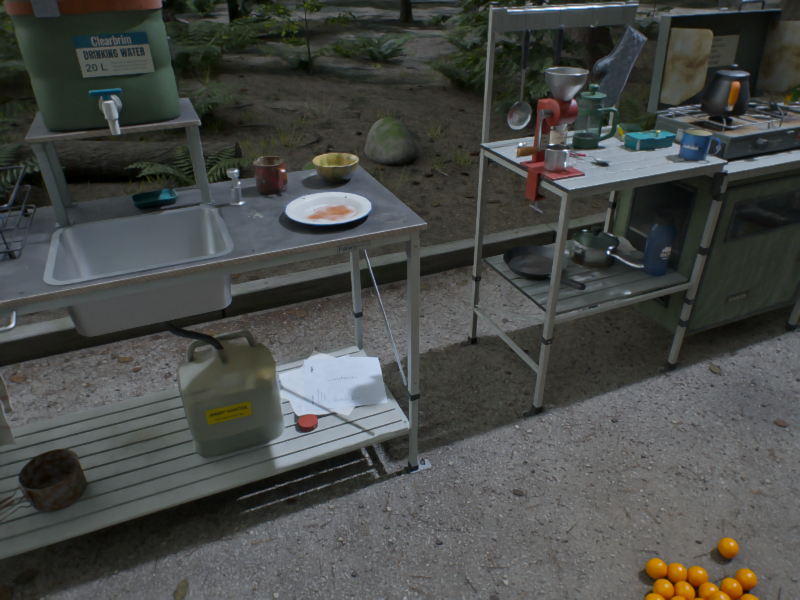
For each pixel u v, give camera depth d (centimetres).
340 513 171.9
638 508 171.7
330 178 165.0
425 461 188.6
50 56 125.2
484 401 213.7
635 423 203.0
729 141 191.6
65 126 132.7
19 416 209.0
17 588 152.3
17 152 388.7
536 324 257.3
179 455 168.7
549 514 170.7
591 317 261.7
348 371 201.0
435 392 218.5
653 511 171.1
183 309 132.5
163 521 170.1
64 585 153.0
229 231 139.5
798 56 218.5
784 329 251.7
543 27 192.1
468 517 170.2
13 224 144.7
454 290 283.8
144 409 186.0
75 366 234.7
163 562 158.6
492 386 221.1
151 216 148.0
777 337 246.6
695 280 207.8
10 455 169.4
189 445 172.1
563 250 175.2
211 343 159.3
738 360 233.2
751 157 200.3
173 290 129.0
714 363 231.7
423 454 191.7
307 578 154.1
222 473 163.1
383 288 286.0
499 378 225.2
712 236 201.8
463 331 253.2
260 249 130.8
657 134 194.2
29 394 220.0
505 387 220.5
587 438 197.1
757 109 229.1
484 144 202.9
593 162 184.6
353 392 191.5
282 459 167.0
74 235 142.6
